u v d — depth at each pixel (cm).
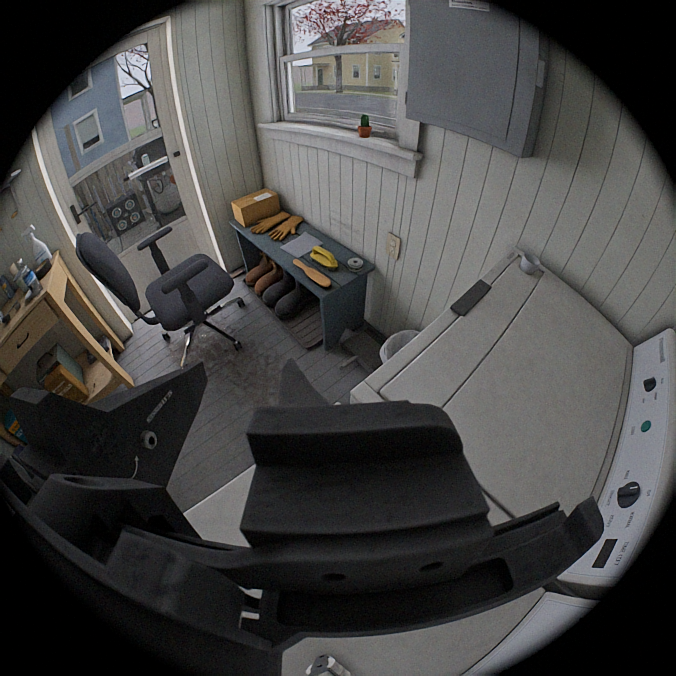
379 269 134.3
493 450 36.7
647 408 30.1
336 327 150.2
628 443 30.3
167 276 137.3
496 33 23.8
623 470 27.0
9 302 71.4
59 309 82.1
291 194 154.5
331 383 147.4
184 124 107.0
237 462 121.5
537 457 34.9
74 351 134.4
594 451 33.3
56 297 80.4
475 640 18.0
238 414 136.6
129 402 6.7
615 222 39.9
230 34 75.1
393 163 87.4
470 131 51.2
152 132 104.0
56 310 80.9
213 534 30.5
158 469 7.6
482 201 72.5
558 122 36.9
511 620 18.8
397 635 21.1
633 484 21.5
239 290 191.2
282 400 7.0
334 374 150.6
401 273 123.7
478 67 35.5
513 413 40.0
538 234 63.3
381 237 119.9
